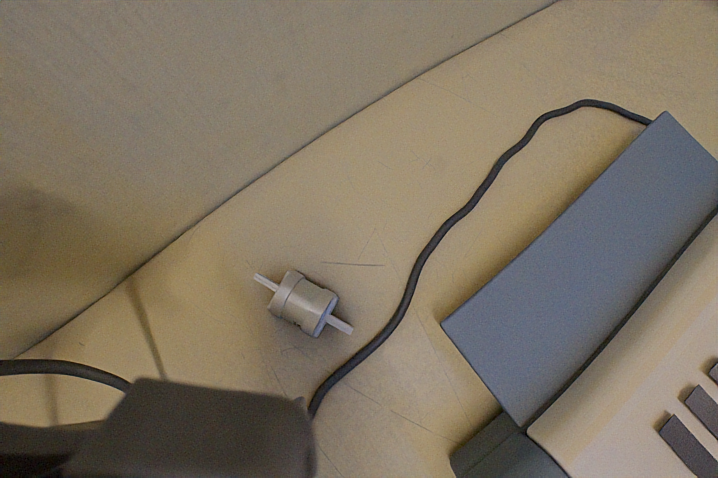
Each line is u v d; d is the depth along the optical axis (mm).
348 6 147
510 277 178
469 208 219
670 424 123
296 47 150
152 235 194
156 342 194
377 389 194
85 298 192
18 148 97
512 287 176
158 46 102
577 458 123
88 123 106
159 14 94
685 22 287
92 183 128
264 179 225
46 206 120
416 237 219
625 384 134
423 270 213
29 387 183
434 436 187
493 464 143
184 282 205
